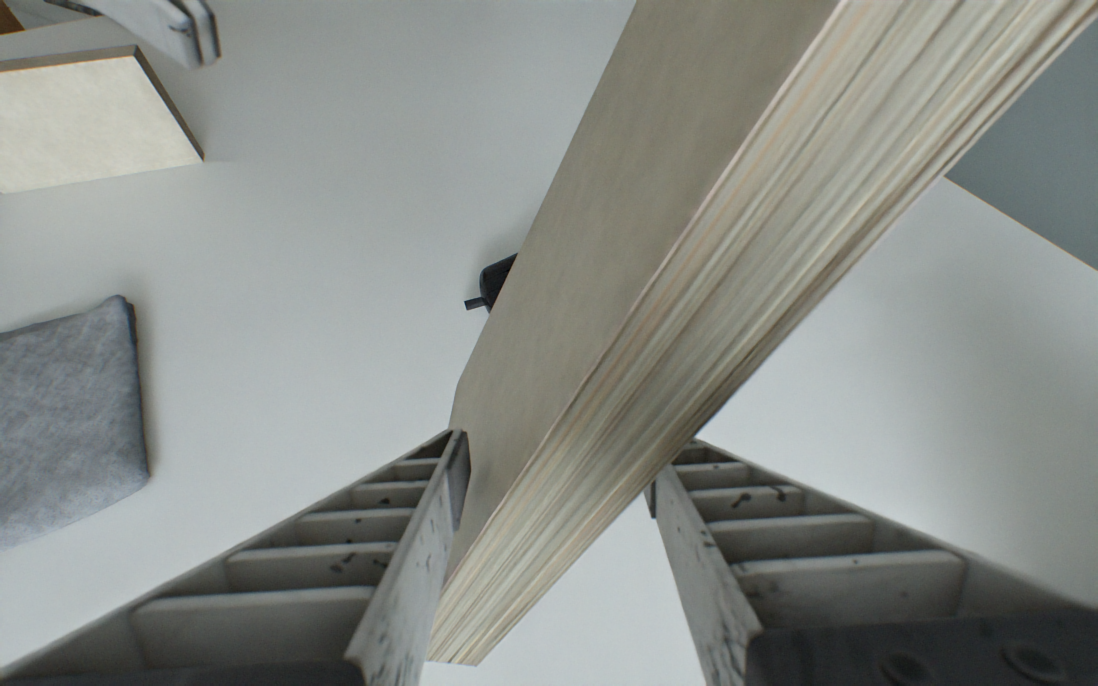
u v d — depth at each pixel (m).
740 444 0.344
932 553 0.066
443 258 0.444
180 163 0.515
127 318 0.383
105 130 0.472
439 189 0.499
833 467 0.335
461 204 0.486
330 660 0.054
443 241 0.457
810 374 0.377
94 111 0.457
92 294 0.418
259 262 0.440
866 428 0.352
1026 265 0.444
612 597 0.289
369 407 0.359
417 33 0.691
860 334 0.399
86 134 0.470
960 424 0.354
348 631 0.065
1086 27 0.576
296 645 0.065
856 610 0.066
